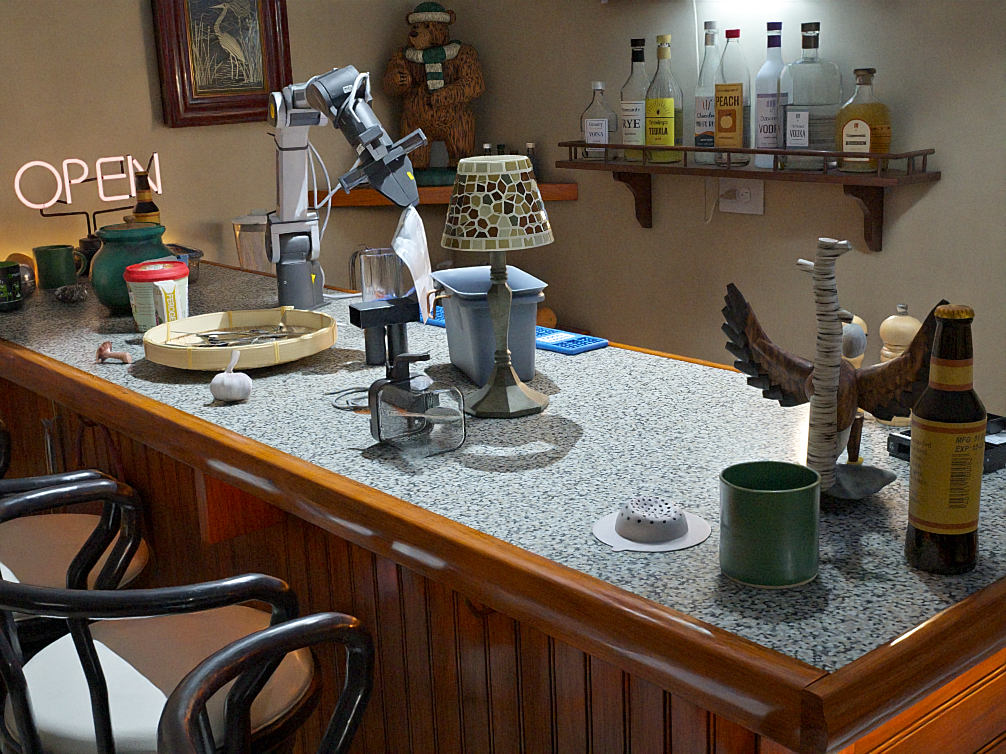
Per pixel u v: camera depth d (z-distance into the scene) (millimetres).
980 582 1066
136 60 3047
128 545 1713
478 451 1480
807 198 2757
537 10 3297
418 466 1435
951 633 989
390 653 1722
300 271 2357
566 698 1437
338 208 3489
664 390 1709
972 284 2494
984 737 1183
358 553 1737
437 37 3356
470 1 3496
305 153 2273
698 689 982
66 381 1932
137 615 1289
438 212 3716
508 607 1155
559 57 3268
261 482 1491
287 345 1882
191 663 1518
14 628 1590
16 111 2884
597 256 3302
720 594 1065
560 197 3320
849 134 2510
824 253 1175
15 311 2495
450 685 1620
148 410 1714
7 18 2838
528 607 1132
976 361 2519
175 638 1586
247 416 1672
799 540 1062
